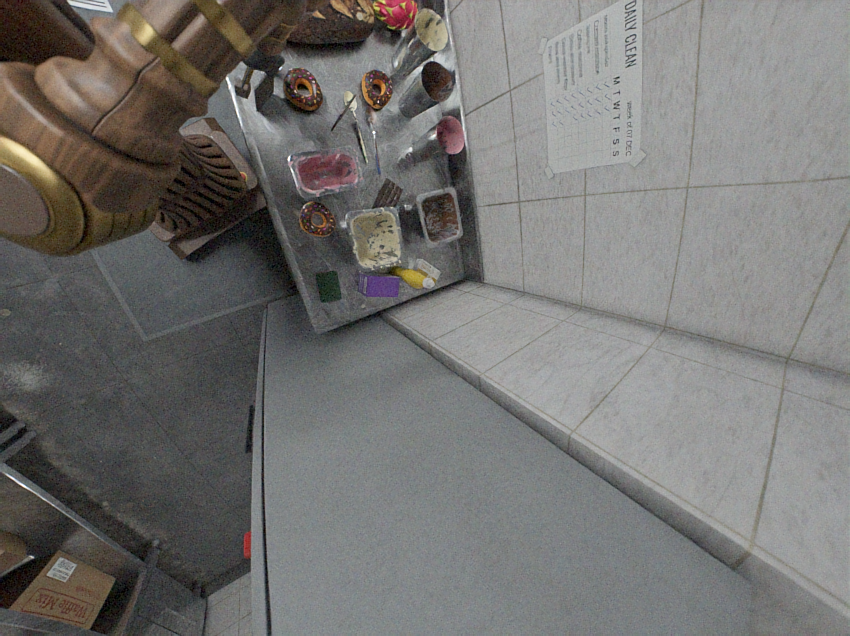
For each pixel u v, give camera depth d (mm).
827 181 279
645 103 418
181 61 158
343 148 628
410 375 595
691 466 274
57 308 971
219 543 1614
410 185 853
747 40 290
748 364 389
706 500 238
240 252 1339
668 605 188
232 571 1682
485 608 217
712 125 355
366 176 769
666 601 191
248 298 1412
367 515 321
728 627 170
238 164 1092
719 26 304
